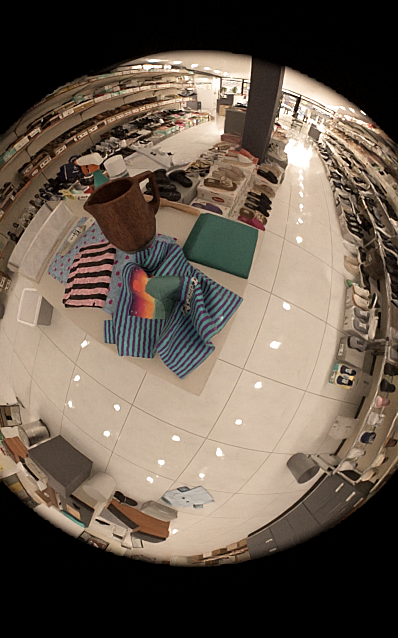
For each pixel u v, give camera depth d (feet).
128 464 2.770
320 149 5.980
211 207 3.229
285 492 2.154
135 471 2.706
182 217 1.350
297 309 3.621
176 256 1.066
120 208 0.762
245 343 3.495
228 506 2.195
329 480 1.560
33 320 3.082
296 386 3.188
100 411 3.174
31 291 3.292
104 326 1.092
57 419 3.027
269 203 3.875
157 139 5.775
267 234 4.138
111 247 1.196
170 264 1.051
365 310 3.018
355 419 2.334
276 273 3.856
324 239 4.121
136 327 1.072
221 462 2.790
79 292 1.144
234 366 3.390
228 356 3.445
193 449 2.927
